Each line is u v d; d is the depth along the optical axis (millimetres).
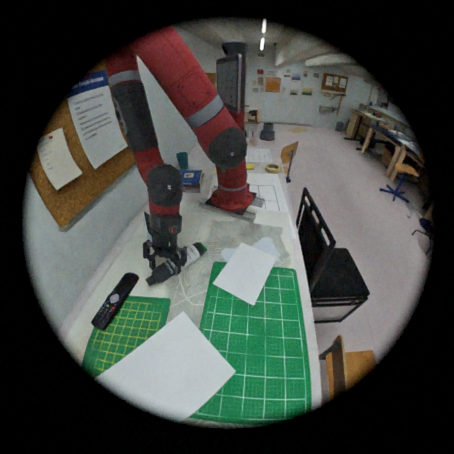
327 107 5541
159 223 466
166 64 321
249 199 864
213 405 350
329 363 792
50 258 450
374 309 1402
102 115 562
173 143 1222
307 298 553
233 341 461
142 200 928
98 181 596
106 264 645
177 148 1299
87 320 485
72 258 533
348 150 4401
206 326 490
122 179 754
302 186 2941
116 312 503
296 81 5346
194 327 471
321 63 3576
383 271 1690
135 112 451
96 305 524
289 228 794
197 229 789
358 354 806
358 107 5479
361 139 4817
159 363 401
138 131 478
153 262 582
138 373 379
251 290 571
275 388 376
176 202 477
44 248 429
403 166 2539
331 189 2885
